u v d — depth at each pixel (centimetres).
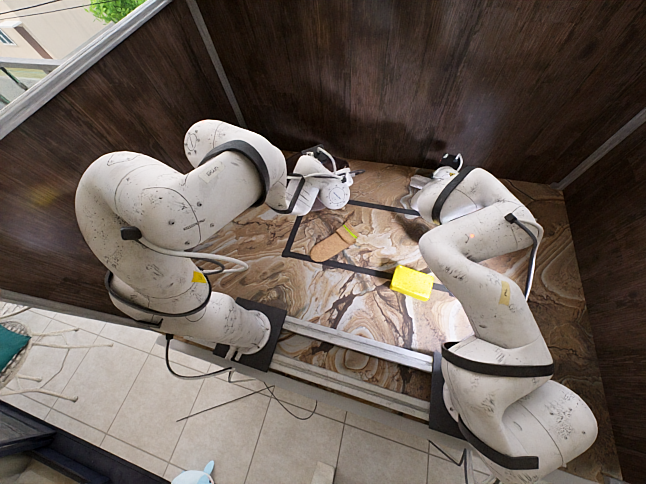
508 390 33.1
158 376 148.2
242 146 28.7
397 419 65.0
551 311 73.5
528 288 42.7
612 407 60.7
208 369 147.4
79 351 160.0
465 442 61.5
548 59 62.9
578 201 84.2
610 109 68.5
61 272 56.0
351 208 98.2
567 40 59.0
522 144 83.8
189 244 27.5
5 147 44.1
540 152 84.5
